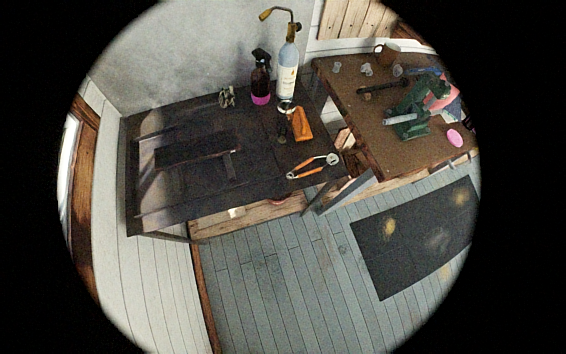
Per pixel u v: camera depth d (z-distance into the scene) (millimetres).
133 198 594
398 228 1366
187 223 1231
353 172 1251
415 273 1235
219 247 1307
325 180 646
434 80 472
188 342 755
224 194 622
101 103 624
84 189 453
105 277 454
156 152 618
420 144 618
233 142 635
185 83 709
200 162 662
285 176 650
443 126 656
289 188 633
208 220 1119
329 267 1266
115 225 573
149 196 612
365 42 761
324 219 1392
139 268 629
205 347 892
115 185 628
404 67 786
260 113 753
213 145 630
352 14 605
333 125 1368
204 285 1185
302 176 643
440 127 653
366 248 1309
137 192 616
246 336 1097
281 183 640
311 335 1102
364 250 1304
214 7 491
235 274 1242
